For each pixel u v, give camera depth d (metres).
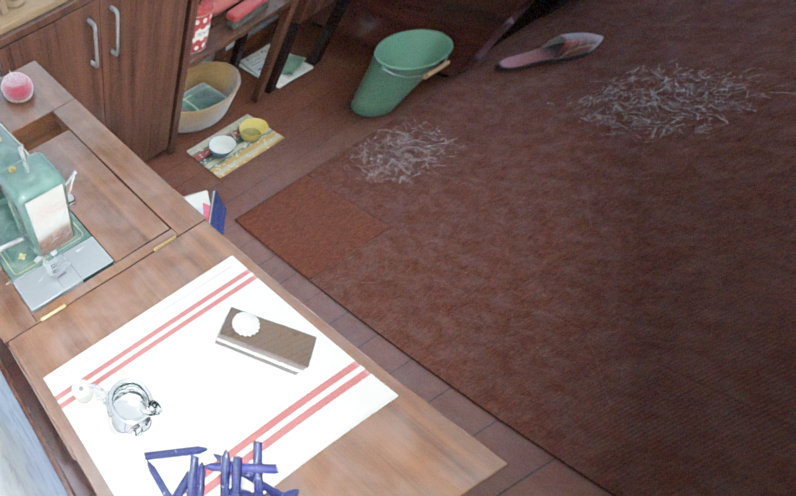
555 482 1.105
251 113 1.887
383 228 1.497
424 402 0.513
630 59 1.704
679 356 1.217
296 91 1.913
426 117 1.721
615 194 1.456
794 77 1.575
